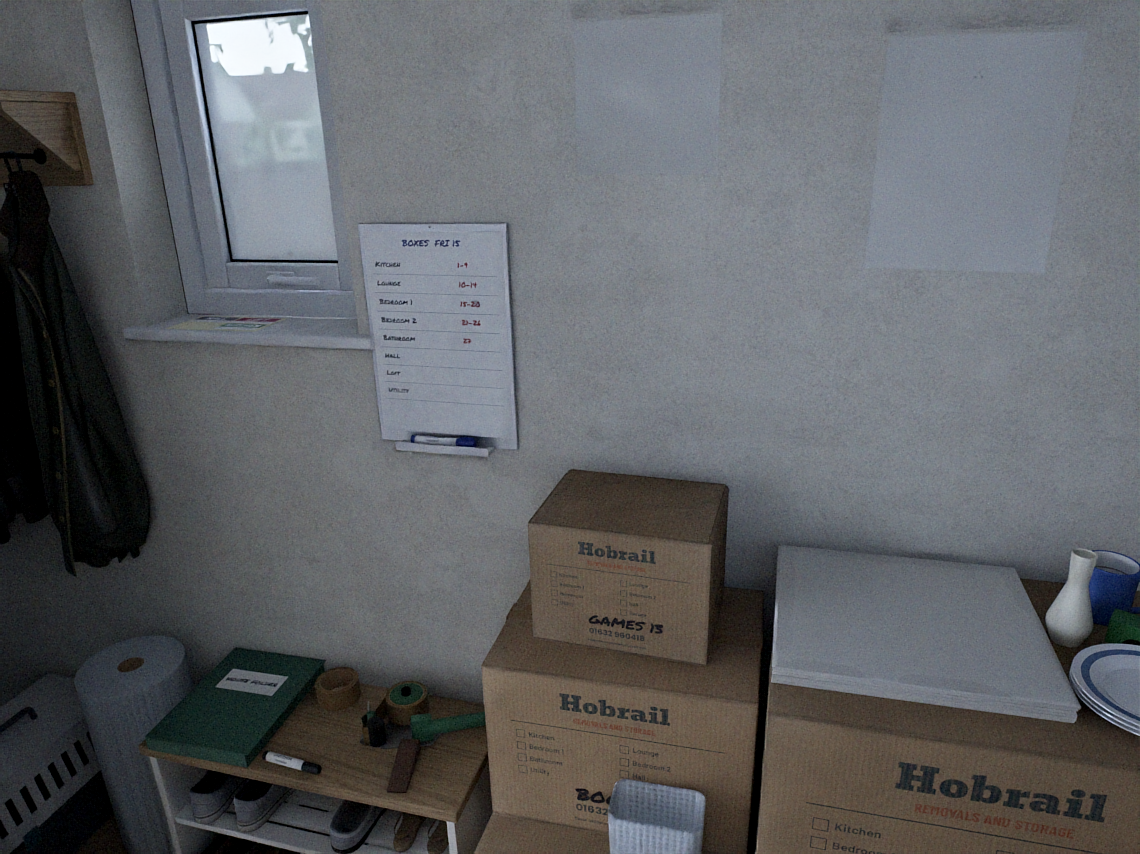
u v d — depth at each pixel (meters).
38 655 2.242
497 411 1.569
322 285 1.752
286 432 1.739
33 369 1.640
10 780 1.842
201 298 1.834
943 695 1.094
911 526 1.439
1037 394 1.306
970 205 1.238
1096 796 1.009
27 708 2.012
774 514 1.502
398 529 1.748
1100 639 1.227
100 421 1.728
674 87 1.294
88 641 2.161
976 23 1.154
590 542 1.303
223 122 1.706
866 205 1.278
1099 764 0.991
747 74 1.259
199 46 1.661
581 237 1.419
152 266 1.745
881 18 1.184
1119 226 1.193
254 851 1.868
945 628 1.221
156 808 1.928
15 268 1.597
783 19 1.219
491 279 1.478
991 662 1.140
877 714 1.088
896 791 1.088
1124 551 1.354
